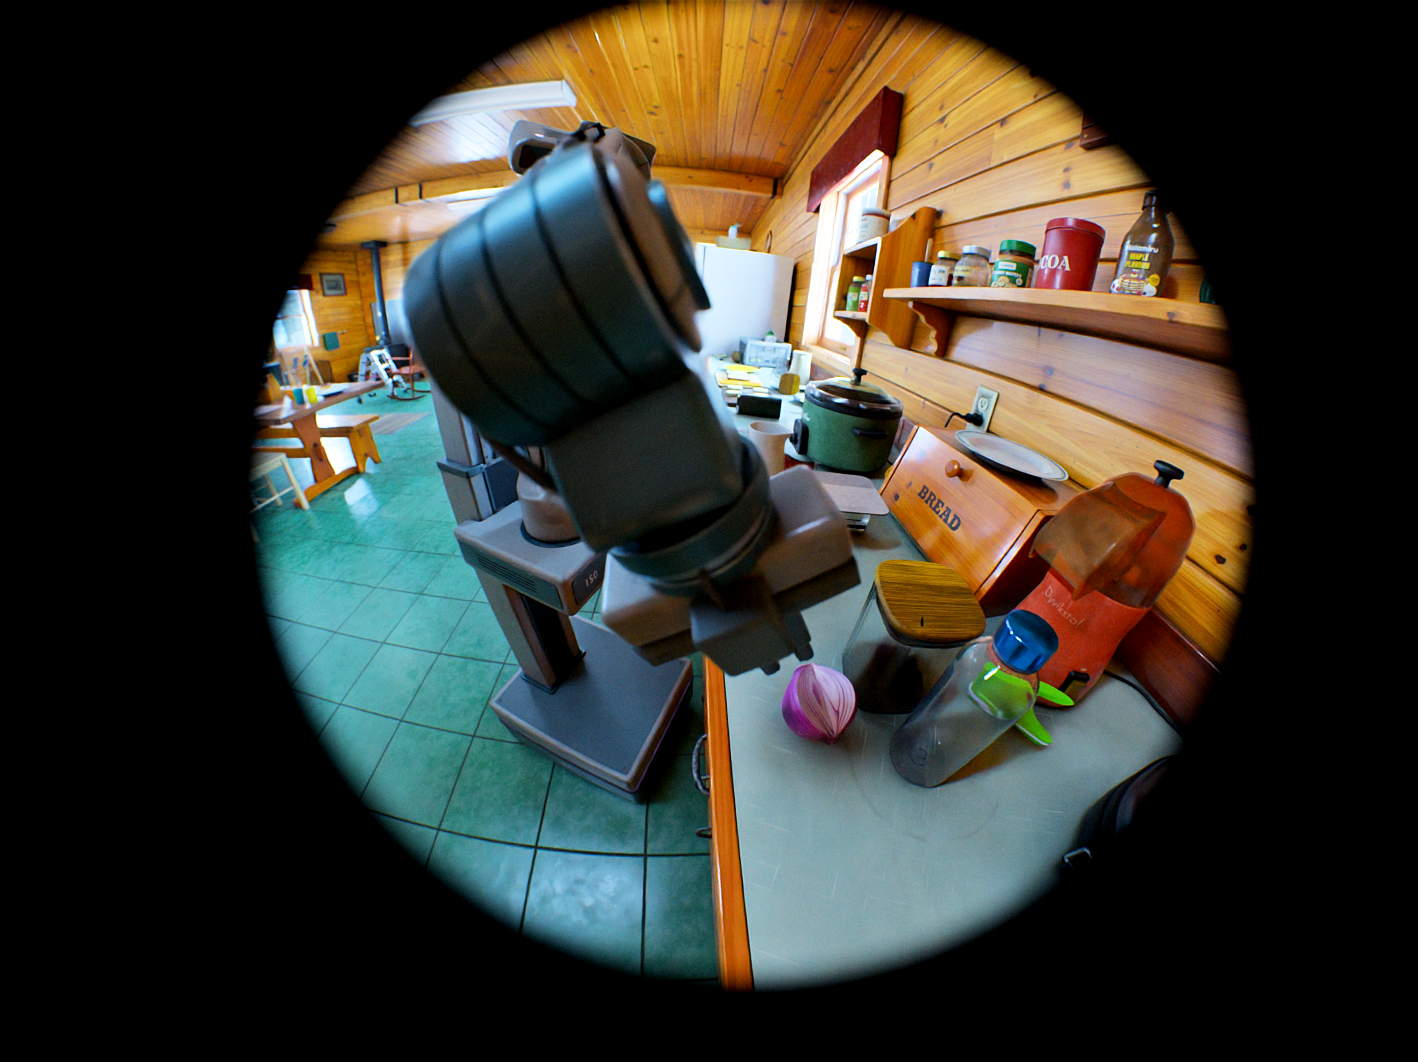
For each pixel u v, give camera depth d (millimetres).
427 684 955
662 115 1775
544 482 114
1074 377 487
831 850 203
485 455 560
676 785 879
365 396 4141
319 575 1194
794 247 2506
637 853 684
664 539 117
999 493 439
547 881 567
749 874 185
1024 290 420
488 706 963
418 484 2125
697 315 83
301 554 1264
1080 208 409
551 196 52
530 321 61
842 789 249
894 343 1022
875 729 303
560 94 1340
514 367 66
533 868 585
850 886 178
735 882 179
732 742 284
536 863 598
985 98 540
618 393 85
